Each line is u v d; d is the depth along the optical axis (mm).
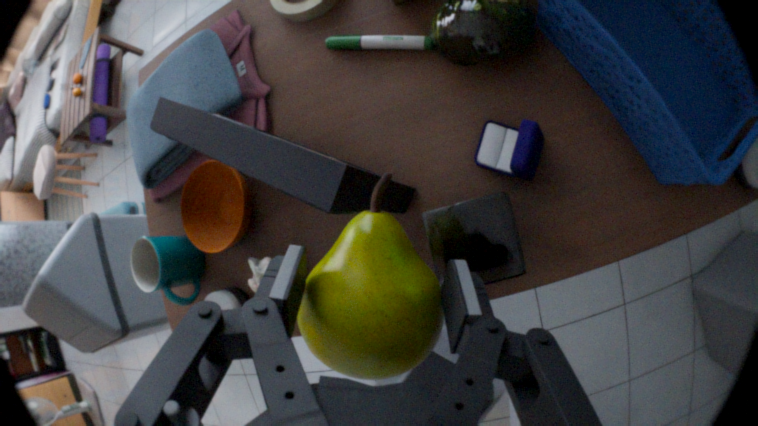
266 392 77
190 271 458
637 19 304
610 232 329
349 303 137
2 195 1633
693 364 798
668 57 292
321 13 437
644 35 302
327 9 434
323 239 431
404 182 402
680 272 850
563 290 990
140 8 1711
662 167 282
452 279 143
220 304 431
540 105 355
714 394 738
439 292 156
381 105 411
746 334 497
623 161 324
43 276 571
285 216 448
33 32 1509
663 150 260
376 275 142
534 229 357
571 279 983
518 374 109
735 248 716
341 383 91
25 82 1789
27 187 1918
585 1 326
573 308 977
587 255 337
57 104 1392
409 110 401
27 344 1825
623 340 912
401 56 405
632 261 916
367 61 418
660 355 856
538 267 355
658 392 842
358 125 420
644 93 235
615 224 327
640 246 316
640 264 906
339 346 135
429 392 90
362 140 418
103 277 757
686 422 773
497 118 370
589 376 943
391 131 407
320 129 435
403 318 137
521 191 362
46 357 1932
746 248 653
